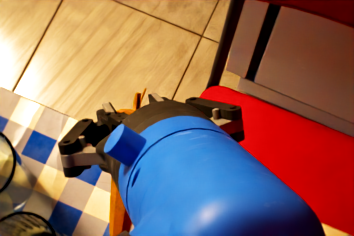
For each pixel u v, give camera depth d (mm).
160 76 1534
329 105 1350
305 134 1031
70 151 449
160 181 315
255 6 1089
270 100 1470
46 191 713
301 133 1032
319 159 1020
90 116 1506
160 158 335
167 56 1548
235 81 1531
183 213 276
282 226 267
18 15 1575
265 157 1021
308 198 1004
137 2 1585
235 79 1532
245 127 1034
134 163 358
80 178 717
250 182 278
